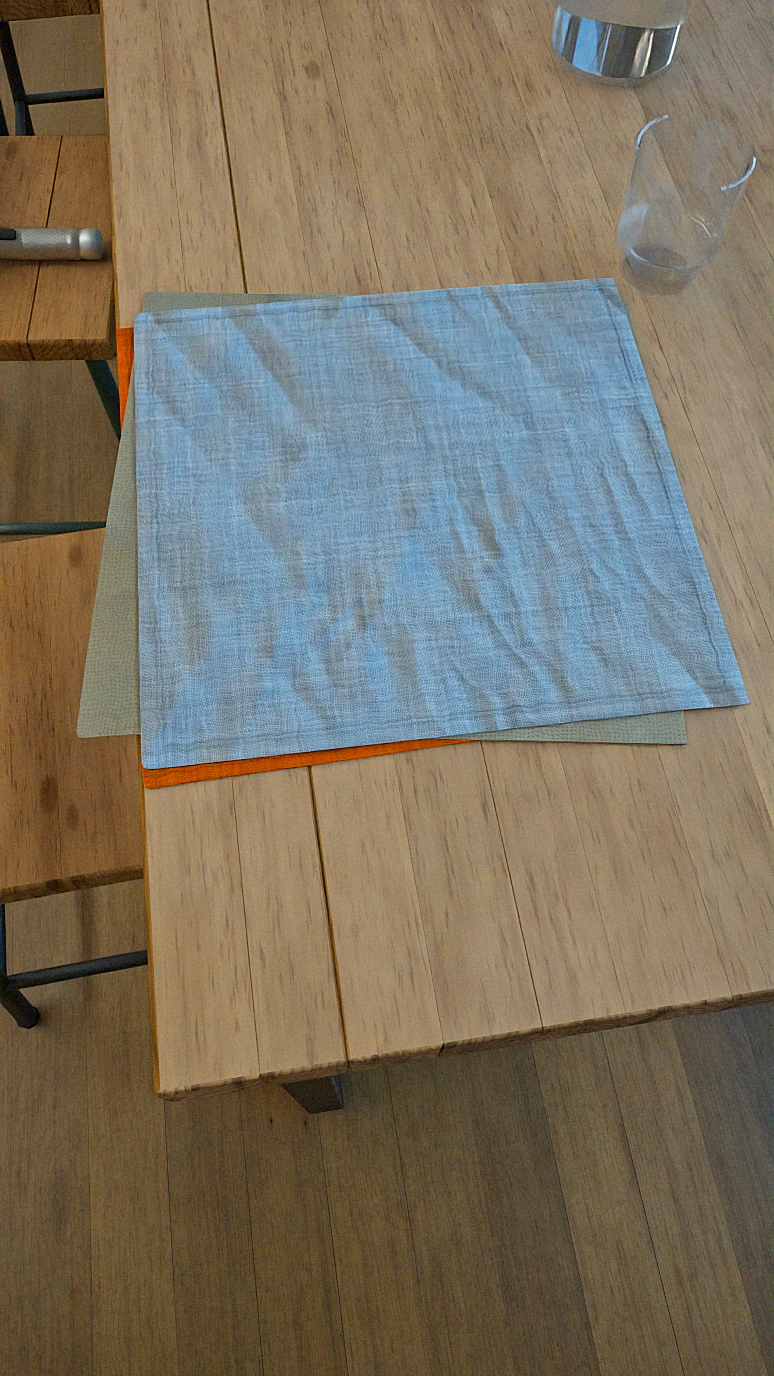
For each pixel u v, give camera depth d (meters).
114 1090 1.083
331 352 0.562
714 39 0.706
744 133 0.660
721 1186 1.051
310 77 0.679
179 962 0.412
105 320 0.976
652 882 0.431
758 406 0.553
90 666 0.475
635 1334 0.990
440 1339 0.985
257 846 0.435
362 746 0.456
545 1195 1.044
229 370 0.554
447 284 0.592
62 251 0.990
